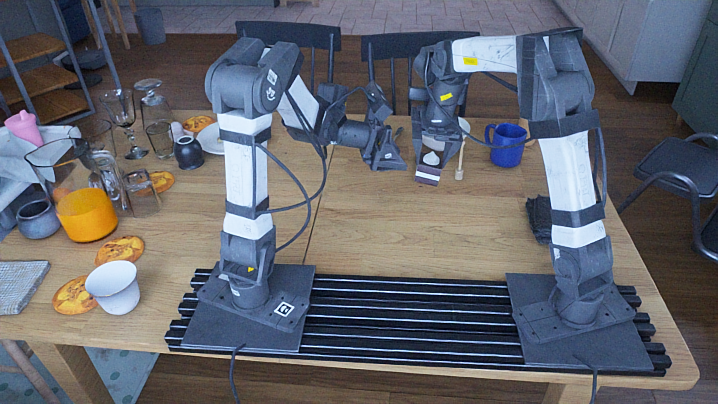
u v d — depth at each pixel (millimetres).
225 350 803
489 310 828
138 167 1294
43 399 1558
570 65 691
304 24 1828
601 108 3159
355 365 808
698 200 1713
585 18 4050
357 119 1489
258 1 5285
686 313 1790
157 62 3994
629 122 2998
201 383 1601
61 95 3352
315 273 907
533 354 748
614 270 952
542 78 664
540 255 991
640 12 3074
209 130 1420
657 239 2124
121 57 4114
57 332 856
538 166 1258
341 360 794
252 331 795
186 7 5345
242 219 738
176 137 1370
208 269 921
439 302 876
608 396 1532
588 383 776
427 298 870
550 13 4891
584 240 713
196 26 4766
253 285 786
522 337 774
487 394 1549
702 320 1762
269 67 652
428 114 998
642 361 732
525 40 671
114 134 1446
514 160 1233
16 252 1029
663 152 1956
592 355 744
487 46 780
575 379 772
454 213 1108
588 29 3952
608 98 3278
